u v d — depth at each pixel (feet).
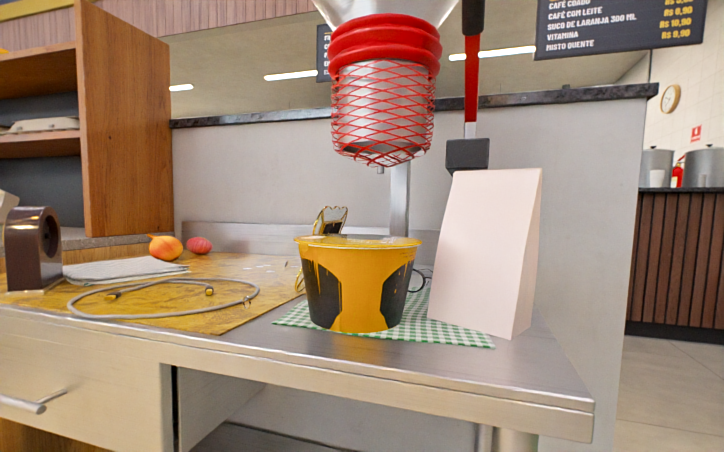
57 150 3.627
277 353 1.124
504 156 2.677
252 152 3.342
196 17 10.589
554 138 2.565
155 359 1.286
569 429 0.880
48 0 12.217
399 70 1.706
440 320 1.426
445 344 1.197
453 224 1.446
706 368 6.350
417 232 2.855
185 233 3.575
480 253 1.348
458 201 1.458
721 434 4.465
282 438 3.366
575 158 2.535
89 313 1.445
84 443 2.922
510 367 1.030
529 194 1.286
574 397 0.874
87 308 1.513
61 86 3.761
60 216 4.142
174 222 3.698
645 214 7.610
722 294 7.317
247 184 3.388
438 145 2.818
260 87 17.847
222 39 12.739
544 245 2.643
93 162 2.874
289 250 3.227
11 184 4.362
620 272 2.508
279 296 1.764
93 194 2.887
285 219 3.294
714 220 7.261
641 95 2.348
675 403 5.171
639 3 7.464
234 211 3.459
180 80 17.022
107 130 2.968
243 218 3.434
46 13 12.459
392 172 2.454
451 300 1.403
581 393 0.890
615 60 13.987
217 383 1.603
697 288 7.438
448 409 0.970
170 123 3.547
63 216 4.126
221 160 3.456
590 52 7.804
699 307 7.455
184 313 1.435
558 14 7.927
